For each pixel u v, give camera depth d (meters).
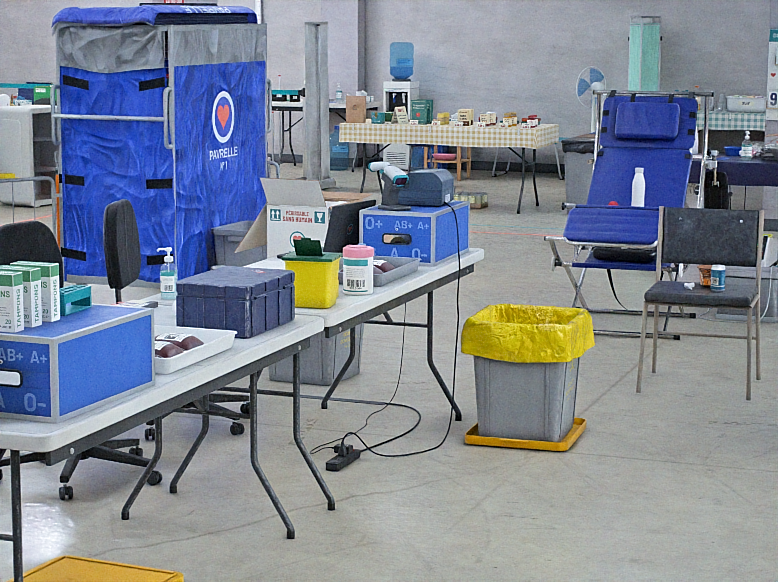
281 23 20.155
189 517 6.251
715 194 10.646
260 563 5.741
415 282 6.885
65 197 10.198
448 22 19.479
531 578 5.606
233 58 10.582
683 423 7.710
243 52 10.712
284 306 5.858
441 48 19.550
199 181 10.254
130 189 10.048
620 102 10.644
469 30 19.410
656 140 10.498
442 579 5.591
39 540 5.972
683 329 9.964
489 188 17.633
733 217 8.475
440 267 7.189
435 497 6.525
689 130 10.464
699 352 9.302
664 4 18.643
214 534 6.052
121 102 9.983
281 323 5.830
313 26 17.122
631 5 18.763
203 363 5.226
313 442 7.335
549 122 19.255
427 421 7.719
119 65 9.933
